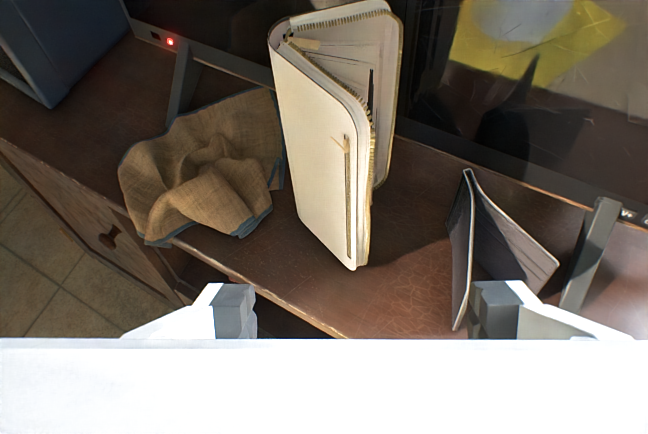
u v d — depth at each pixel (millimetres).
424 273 432
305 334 719
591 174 366
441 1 328
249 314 131
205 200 459
